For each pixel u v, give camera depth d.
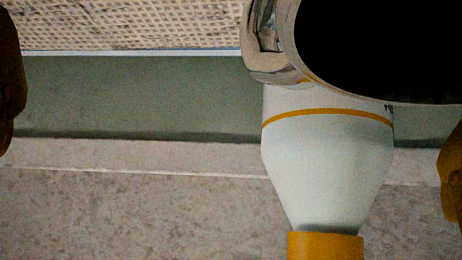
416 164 0.339
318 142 0.166
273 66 0.118
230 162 0.365
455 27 0.112
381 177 0.176
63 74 0.431
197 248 0.353
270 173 0.189
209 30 0.300
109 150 0.388
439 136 0.350
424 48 0.112
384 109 0.176
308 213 0.172
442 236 0.326
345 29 0.108
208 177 0.371
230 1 0.264
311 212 0.172
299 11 0.089
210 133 0.384
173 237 0.359
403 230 0.332
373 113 0.171
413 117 0.359
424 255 0.324
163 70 0.413
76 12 0.291
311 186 0.170
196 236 0.356
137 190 0.378
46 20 0.305
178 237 0.359
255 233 0.349
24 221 0.386
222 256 0.348
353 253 0.167
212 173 0.365
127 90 0.413
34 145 0.402
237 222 0.354
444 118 0.354
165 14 0.284
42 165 0.394
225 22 0.288
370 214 0.339
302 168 0.170
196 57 0.412
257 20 0.140
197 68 0.408
